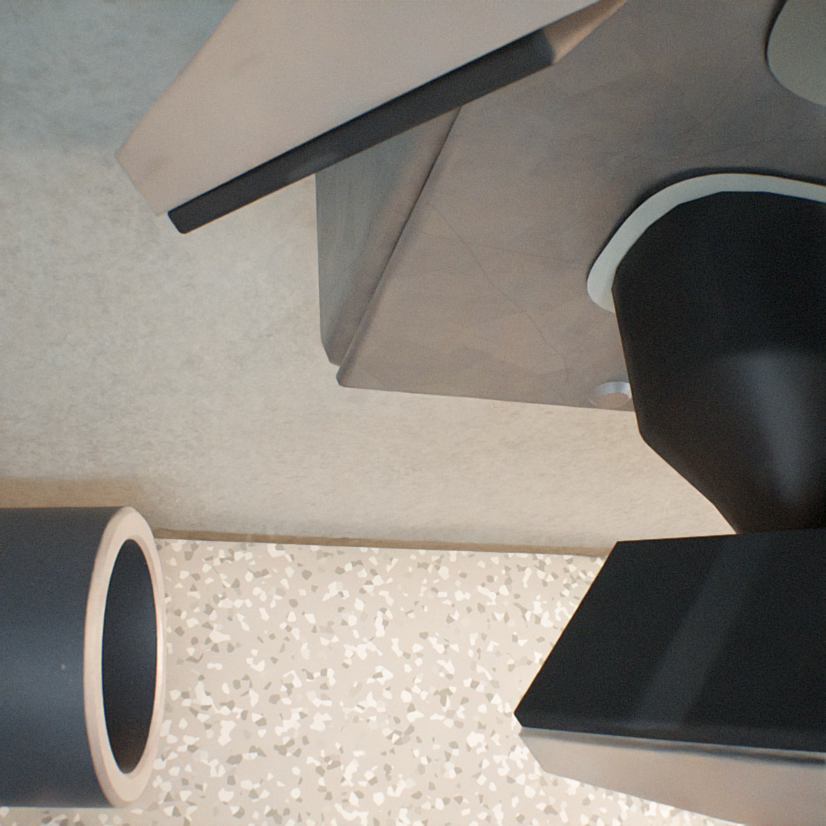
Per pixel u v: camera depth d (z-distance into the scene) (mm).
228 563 286
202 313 203
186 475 266
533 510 304
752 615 80
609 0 51
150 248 184
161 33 142
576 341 138
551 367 143
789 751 70
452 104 52
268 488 277
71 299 195
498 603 305
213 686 269
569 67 95
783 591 81
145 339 209
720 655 79
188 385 227
